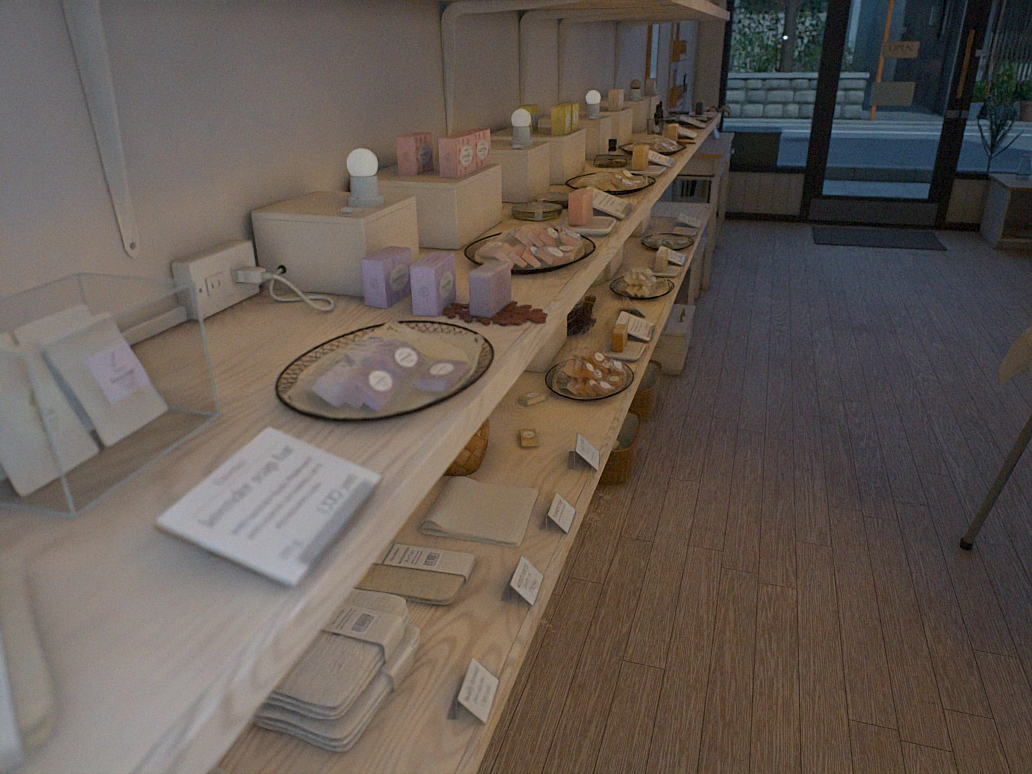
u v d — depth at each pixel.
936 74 5.794
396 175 1.262
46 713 0.366
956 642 1.968
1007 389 3.369
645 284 2.368
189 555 0.499
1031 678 1.854
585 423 1.565
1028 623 2.028
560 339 1.926
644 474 2.751
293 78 1.084
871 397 3.313
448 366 0.743
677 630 2.022
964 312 4.315
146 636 0.431
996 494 2.208
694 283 4.234
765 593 2.152
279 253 1.015
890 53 5.808
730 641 1.982
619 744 1.696
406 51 1.401
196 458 0.617
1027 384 3.415
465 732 0.867
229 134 0.969
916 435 2.992
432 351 0.816
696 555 2.315
